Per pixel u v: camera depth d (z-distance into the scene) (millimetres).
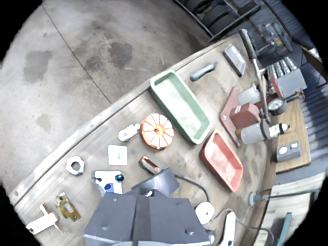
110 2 1760
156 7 2395
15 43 822
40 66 1002
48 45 1080
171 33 2272
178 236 79
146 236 72
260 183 615
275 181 577
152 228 86
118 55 1535
